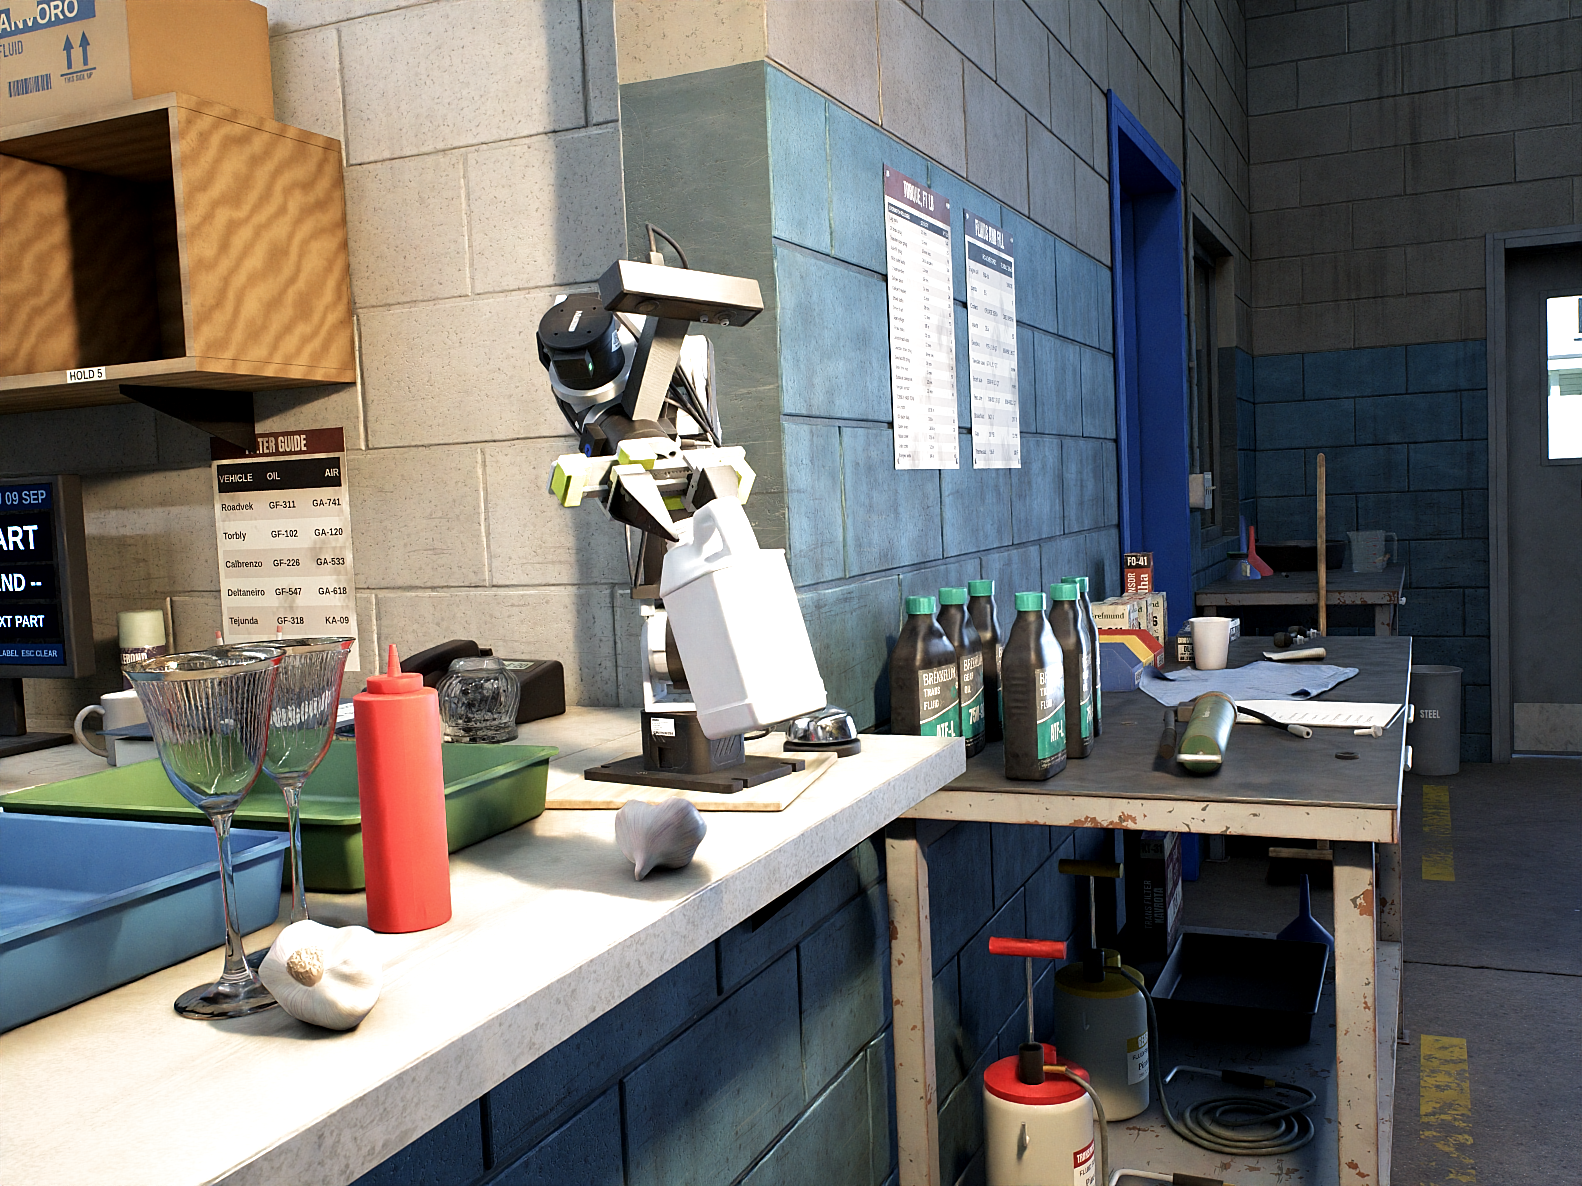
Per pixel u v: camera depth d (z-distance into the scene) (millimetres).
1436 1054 3068
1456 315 5910
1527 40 5728
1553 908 4025
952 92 2288
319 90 2083
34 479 2102
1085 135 3191
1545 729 6043
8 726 2225
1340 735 2022
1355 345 6073
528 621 2012
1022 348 2663
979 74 2428
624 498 1047
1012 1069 2001
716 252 1685
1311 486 6189
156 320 2225
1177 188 4302
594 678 1976
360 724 954
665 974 1393
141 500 2289
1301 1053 2557
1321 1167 2137
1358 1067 1673
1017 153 2650
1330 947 3087
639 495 1031
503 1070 801
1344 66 6003
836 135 1830
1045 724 1802
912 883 1879
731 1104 1519
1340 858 1662
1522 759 6036
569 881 1069
